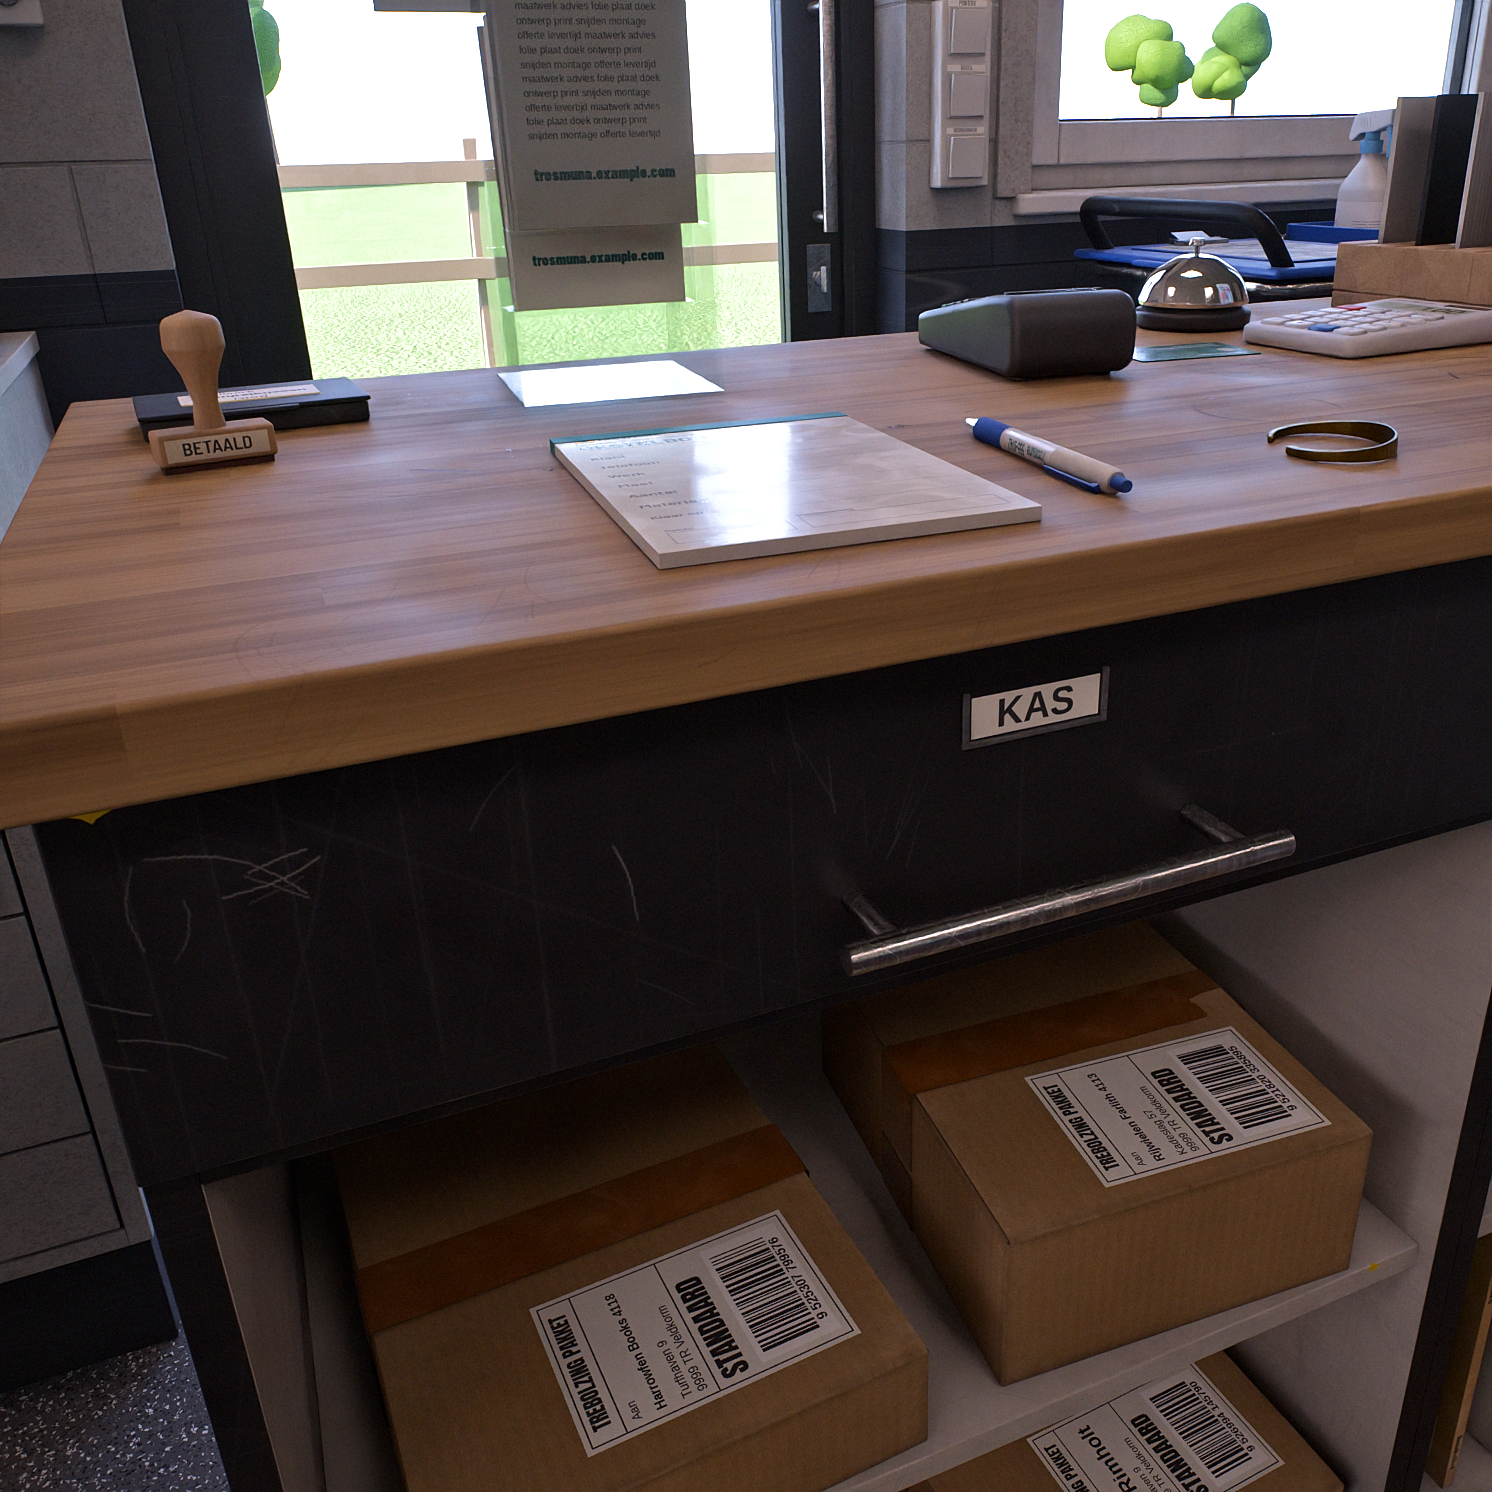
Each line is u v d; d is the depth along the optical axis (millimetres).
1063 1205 721
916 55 1883
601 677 402
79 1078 1204
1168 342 916
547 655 393
